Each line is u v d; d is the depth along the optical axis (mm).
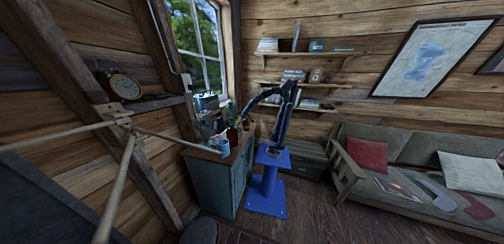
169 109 861
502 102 1266
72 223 447
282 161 1048
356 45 1278
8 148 315
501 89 1227
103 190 633
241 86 1774
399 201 1143
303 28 1308
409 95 1370
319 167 1531
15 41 392
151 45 681
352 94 1482
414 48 1204
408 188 1235
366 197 1217
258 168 1833
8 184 337
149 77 719
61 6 460
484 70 1187
